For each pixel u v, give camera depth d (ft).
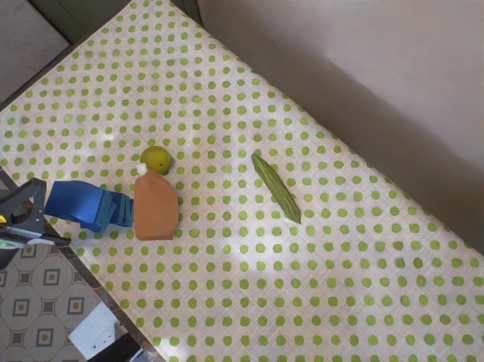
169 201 1.945
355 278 1.989
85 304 4.608
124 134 2.329
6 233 1.435
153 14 2.561
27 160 2.324
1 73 2.731
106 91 2.428
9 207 1.357
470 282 1.931
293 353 1.907
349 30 2.685
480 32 1.893
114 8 3.452
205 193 2.183
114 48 2.518
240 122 2.301
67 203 1.677
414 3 2.057
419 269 1.983
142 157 2.050
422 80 2.528
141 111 2.364
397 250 2.018
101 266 2.102
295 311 1.965
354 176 2.129
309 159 2.192
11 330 4.581
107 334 3.016
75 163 2.296
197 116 2.331
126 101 2.395
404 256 2.007
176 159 2.258
